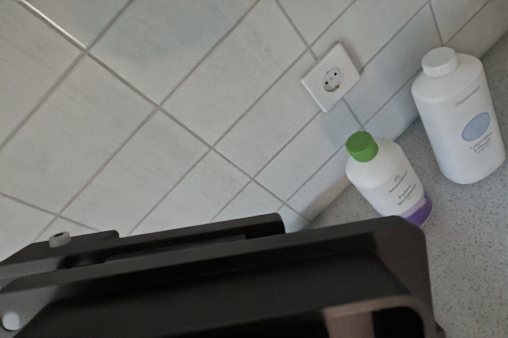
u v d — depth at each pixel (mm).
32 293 67
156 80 353
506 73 518
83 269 73
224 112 408
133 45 325
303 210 575
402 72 503
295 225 587
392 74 496
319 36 409
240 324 51
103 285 68
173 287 65
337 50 419
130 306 60
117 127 361
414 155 542
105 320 57
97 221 412
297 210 568
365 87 487
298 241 70
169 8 322
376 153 364
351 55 445
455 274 412
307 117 469
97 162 372
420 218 453
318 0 383
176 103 376
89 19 298
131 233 444
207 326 51
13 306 67
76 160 361
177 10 326
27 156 337
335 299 53
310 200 569
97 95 335
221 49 365
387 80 498
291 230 590
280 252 69
